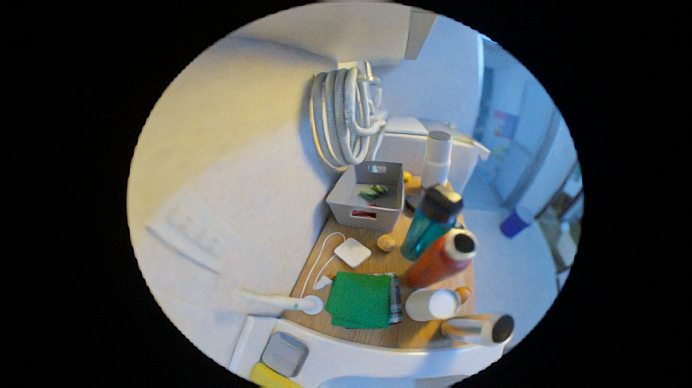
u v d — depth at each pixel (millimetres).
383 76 696
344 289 274
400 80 691
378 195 513
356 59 267
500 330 70
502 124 1220
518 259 768
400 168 495
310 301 233
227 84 81
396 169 506
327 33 99
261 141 176
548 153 499
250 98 125
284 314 231
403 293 265
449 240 153
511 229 921
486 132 1722
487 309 556
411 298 240
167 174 57
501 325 76
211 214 114
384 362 120
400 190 414
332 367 114
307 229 357
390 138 527
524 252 790
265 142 184
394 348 157
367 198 510
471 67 408
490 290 672
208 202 113
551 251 598
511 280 650
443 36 281
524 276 608
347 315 225
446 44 333
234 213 153
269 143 193
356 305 242
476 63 360
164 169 53
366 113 364
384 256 347
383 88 774
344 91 225
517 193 1065
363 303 245
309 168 327
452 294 171
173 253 62
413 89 721
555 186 620
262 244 208
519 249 841
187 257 79
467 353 88
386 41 137
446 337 155
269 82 139
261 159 186
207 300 86
